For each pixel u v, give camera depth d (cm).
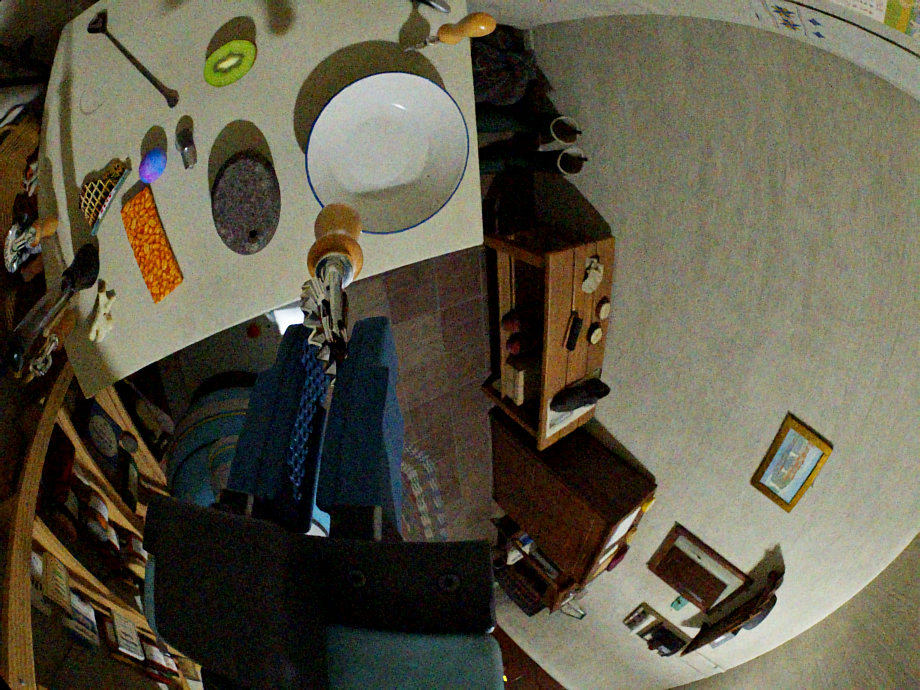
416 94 33.3
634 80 92.2
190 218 28.0
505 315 156.2
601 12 80.4
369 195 37.7
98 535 31.6
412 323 151.9
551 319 125.8
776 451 87.9
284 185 33.0
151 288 26.7
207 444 61.6
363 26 28.0
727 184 82.9
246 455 8.9
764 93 54.2
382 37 29.9
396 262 44.1
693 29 60.3
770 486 91.3
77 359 21.8
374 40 29.7
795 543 76.4
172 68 17.4
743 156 73.3
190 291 31.0
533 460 173.3
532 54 103.8
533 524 197.3
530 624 275.8
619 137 110.0
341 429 9.8
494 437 206.0
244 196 27.8
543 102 130.7
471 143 42.4
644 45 80.0
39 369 10.6
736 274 92.0
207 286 32.1
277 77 26.4
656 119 93.9
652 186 107.9
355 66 30.5
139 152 20.2
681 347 120.4
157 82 17.0
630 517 141.0
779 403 86.5
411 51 32.6
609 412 164.6
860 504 46.4
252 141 28.6
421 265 143.5
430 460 189.7
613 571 195.7
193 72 19.7
